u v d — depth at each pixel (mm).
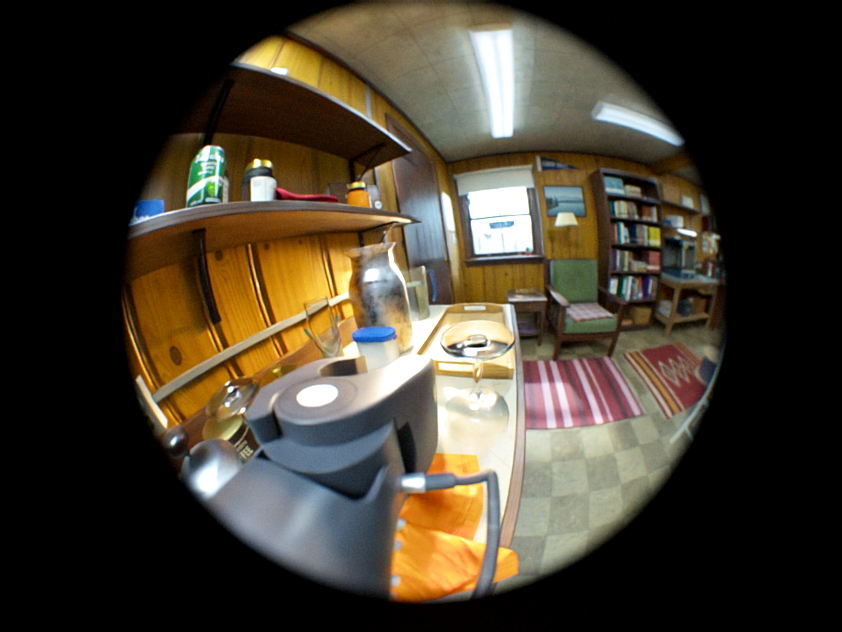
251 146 214
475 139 1354
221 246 201
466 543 62
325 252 515
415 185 1124
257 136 211
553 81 376
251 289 298
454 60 395
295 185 377
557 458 586
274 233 294
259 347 308
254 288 308
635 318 1279
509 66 350
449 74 515
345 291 594
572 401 920
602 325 1100
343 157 515
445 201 1783
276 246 356
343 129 352
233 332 250
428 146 1386
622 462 302
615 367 988
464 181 1912
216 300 214
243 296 279
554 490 411
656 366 674
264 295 333
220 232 150
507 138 1279
